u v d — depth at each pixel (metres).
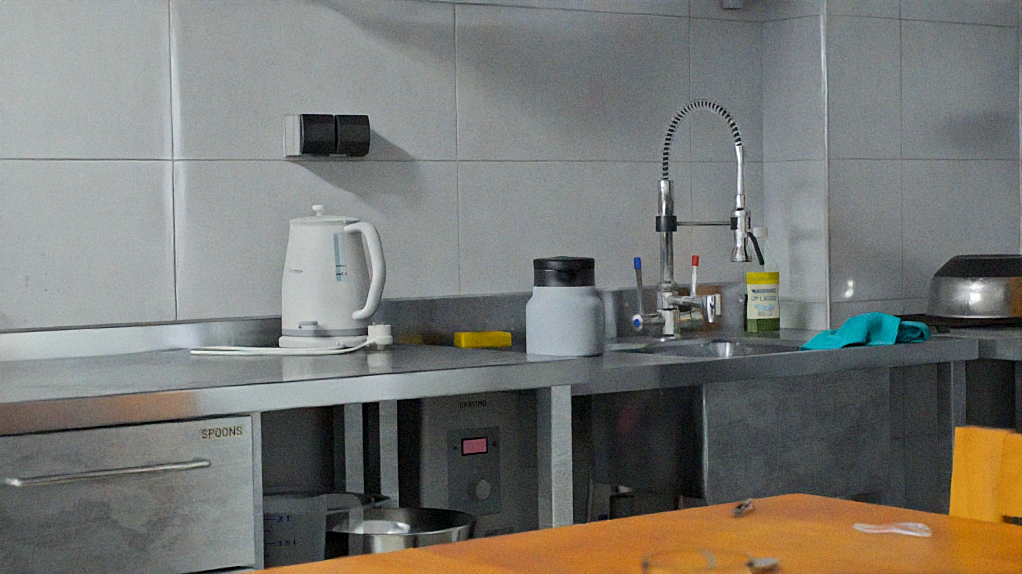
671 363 3.214
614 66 3.906
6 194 3.135
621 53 3.917
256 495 2.656
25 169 3.153
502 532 3.626
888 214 4.129
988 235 4.330
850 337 3.560
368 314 3.237
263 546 2.664
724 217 4.099
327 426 3.512
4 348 3.101
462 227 3.686
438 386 2.794
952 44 4.243
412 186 3.614
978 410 4.321
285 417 3.459
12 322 3.145
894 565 1.800
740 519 2.080
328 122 3.425
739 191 3.668
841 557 1.845
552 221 3.818
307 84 3.472
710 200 4.073
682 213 4.026
